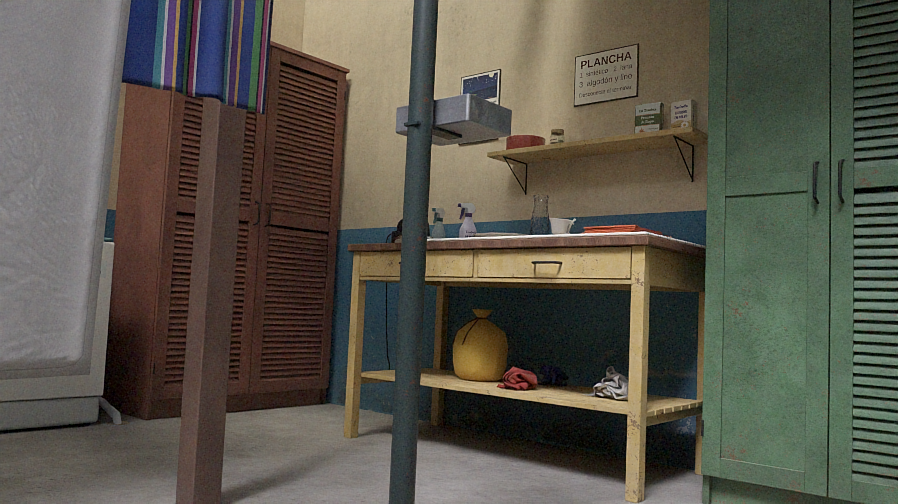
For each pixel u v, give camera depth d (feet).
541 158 10.776
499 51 11.743
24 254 3.107
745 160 7.493
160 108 11.456
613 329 10.014
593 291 10.265
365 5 13.988
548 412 10.588
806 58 7.185
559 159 10.789
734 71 7.646
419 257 5.043
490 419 11.246
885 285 6.562
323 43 14.729
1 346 3.029
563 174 10.755
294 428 10.853
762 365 7.209
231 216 6.757
